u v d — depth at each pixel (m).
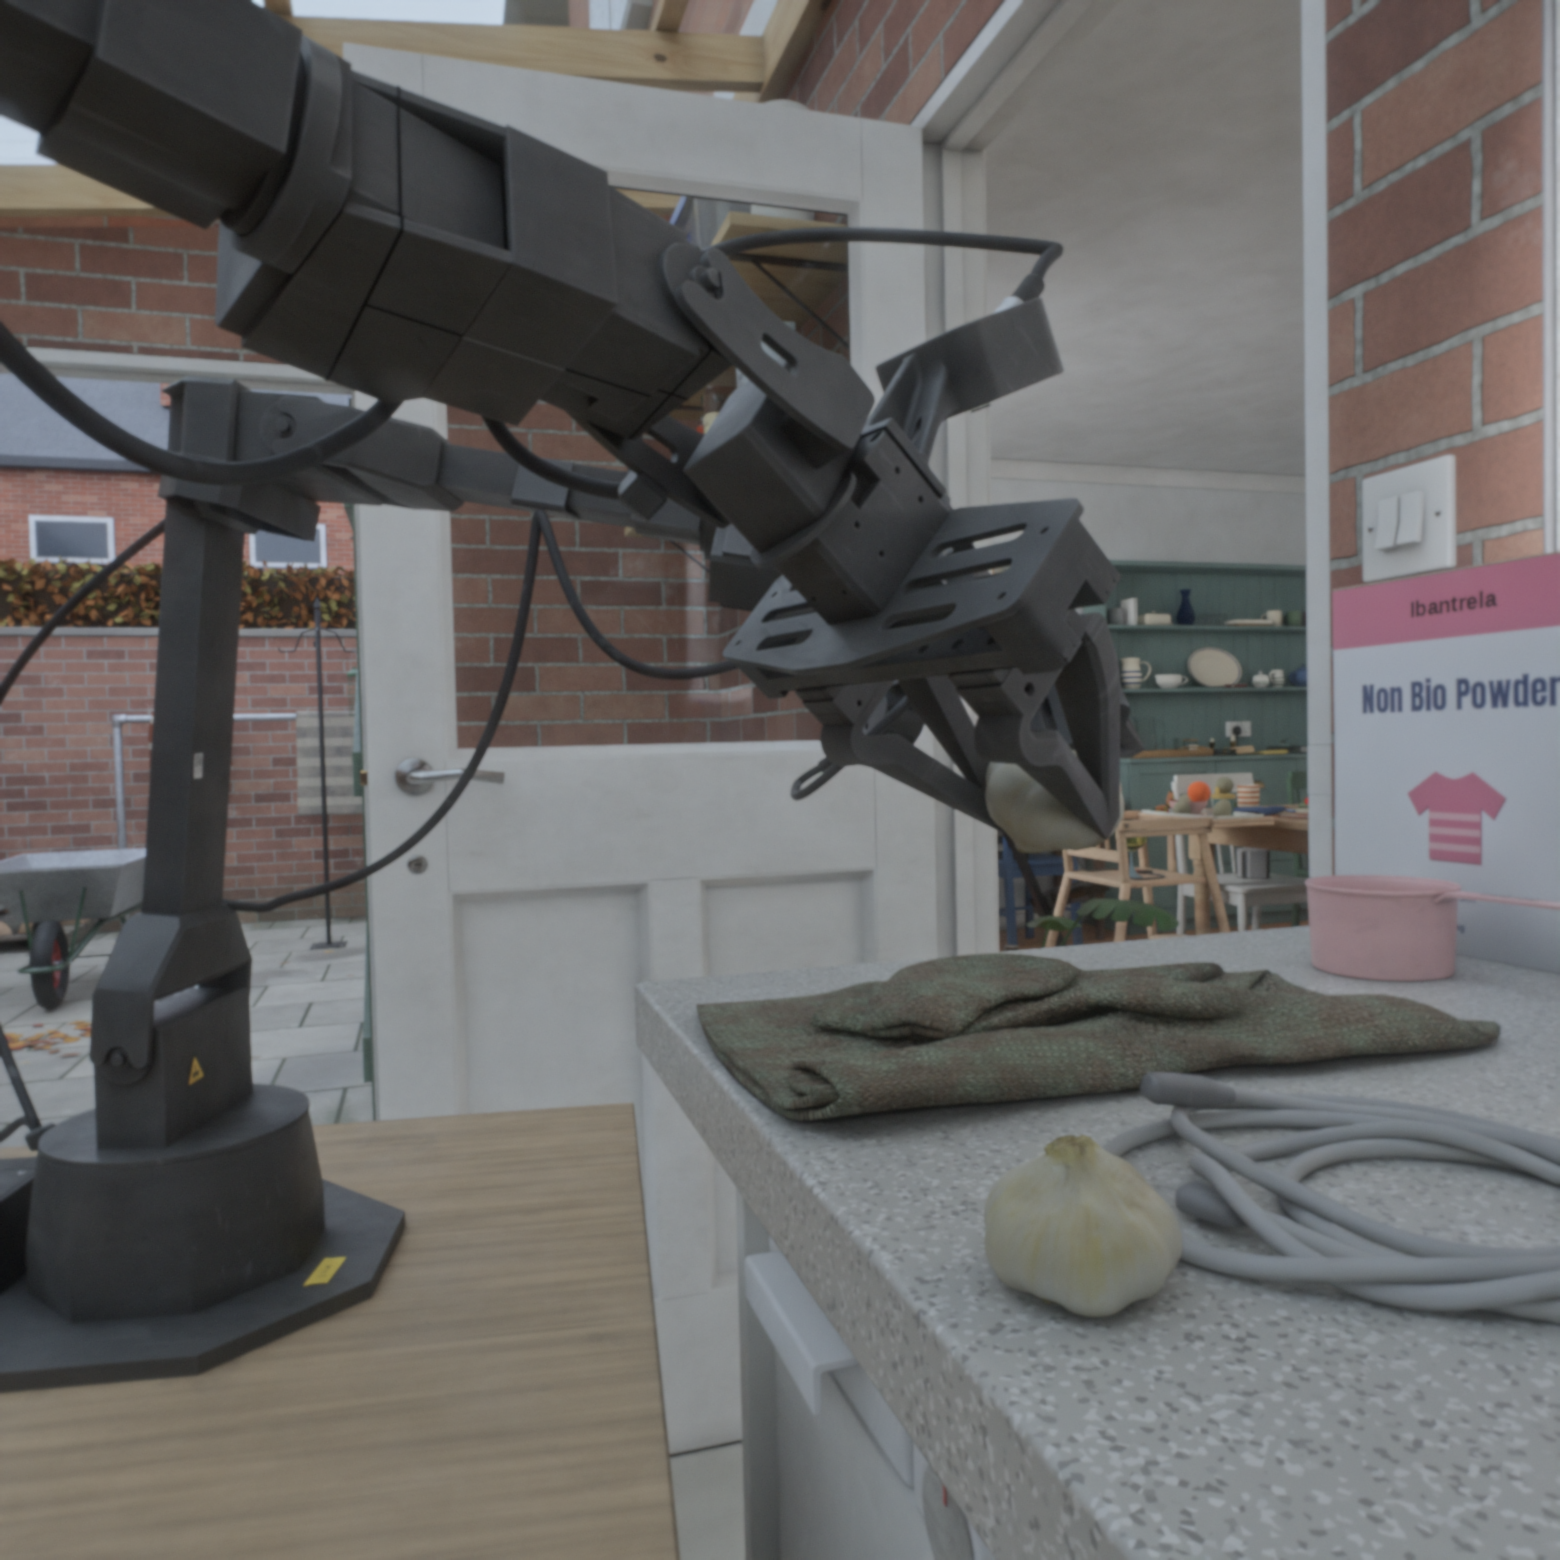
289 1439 0.447
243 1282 0.550
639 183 1.643
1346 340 0.968
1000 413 5.259
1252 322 4.166
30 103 0.223
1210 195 3.175
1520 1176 0.367
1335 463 0.984
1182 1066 0.470
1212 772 6.109
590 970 1.653
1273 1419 0.240
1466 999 0.607
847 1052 0.500
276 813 7.206
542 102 1.589
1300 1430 0.236
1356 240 0.955
